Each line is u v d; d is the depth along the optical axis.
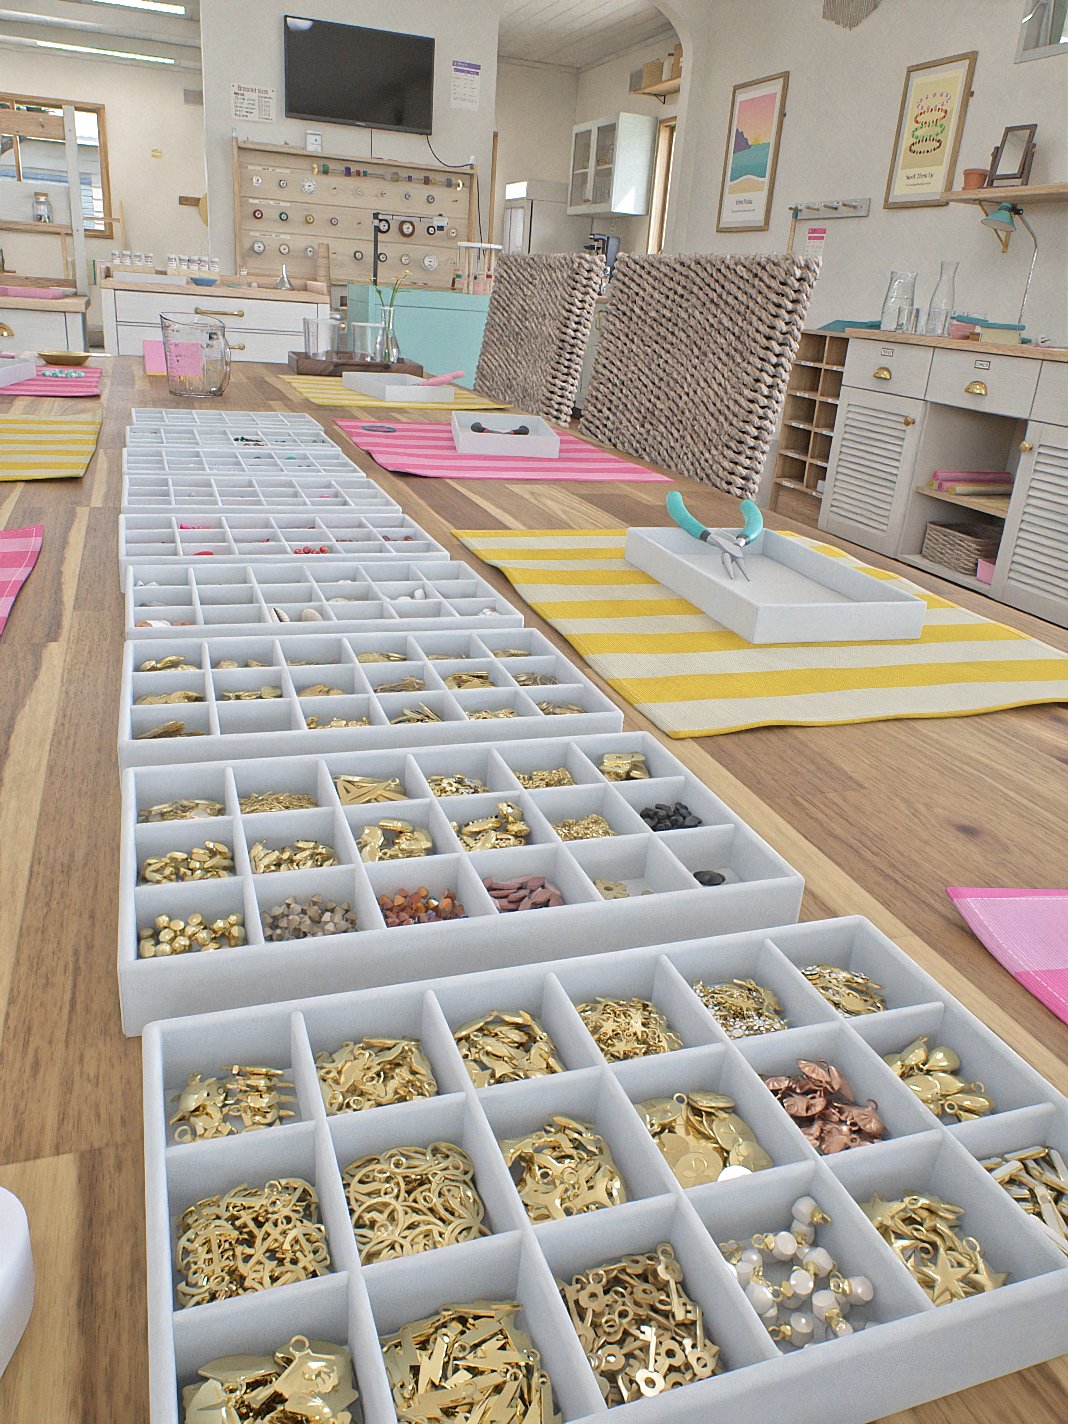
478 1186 0.240
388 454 1.211
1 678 0.518
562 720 0.464
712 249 5.857
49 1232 0.229
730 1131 0.255
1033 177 3.753
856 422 4.079
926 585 0.837
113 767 0.437
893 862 0.411
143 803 0.391
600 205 8.208
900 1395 0.202
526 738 0.462
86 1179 0.243
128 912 0.302
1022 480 3.314
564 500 1.058
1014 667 0.649
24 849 0.373
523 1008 0.295
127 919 0.299
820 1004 0.290
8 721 0.472
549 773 0.438
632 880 0.376
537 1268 0.205
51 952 0.320
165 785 0.391
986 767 0.505
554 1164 0.244
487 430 1.400
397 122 5.359
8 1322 0.197
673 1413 0.180
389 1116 0.241
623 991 0.305
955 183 4.108
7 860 0.365
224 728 0.460
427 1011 0.278
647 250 8.159
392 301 2.210
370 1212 0.231
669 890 0.359
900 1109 0.260
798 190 5.073
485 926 0.312
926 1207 0.240
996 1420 0.205
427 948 0.308
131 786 0.374
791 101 5.085
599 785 0.407
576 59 8.840
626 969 0.302
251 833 0.366
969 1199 0.239
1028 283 3.698
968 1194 0.239
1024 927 0.366
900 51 4.355
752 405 1.196
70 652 0.558
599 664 0.596
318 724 0.473
